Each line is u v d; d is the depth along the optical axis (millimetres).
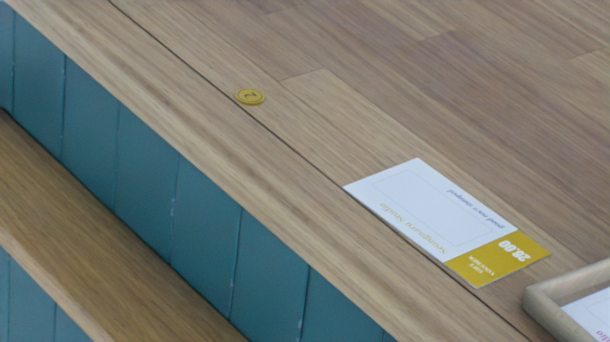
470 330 1344
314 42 1682
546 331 1353
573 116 1621
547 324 1351
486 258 1422
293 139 1538
